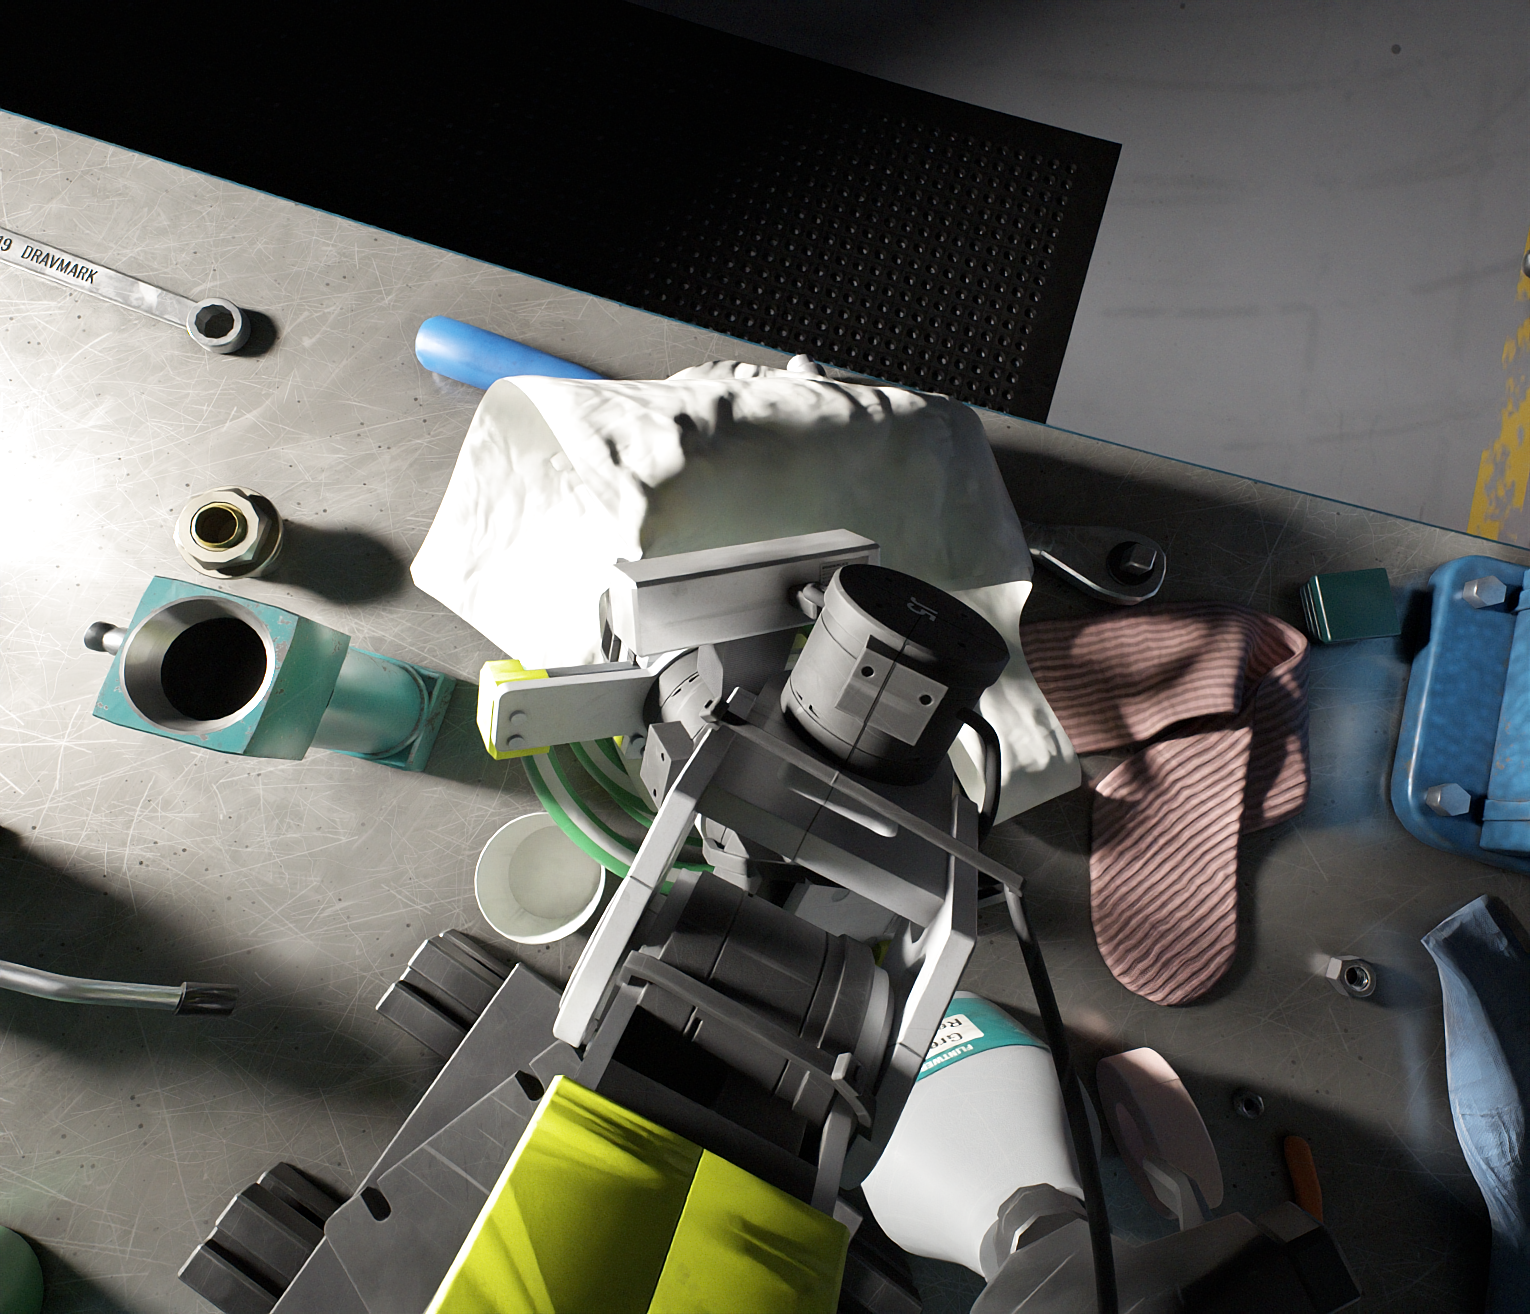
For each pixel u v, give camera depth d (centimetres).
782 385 44.0
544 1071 43.7
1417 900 52.0
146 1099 48.1
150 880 49.8
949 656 24.3
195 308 54.1
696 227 154.6
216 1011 43.8
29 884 49.6
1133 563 50.6
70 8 156.4
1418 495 152.1
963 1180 32.5
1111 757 52.7
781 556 29.4
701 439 41.1
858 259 154.6
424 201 153.8
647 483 40.0
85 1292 46.7
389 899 50.0
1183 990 50.3
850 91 159.9
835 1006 21.1
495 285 56.0
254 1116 48.1
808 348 151.9
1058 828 51.9
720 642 30.0
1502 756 50.7
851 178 158.0
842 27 162.5
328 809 50.7
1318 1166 49.6
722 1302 16.5
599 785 51.4
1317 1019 50.7
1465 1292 48.9
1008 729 49.2
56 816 50.2
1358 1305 48.6
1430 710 51.9
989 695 50.0
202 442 53.8
